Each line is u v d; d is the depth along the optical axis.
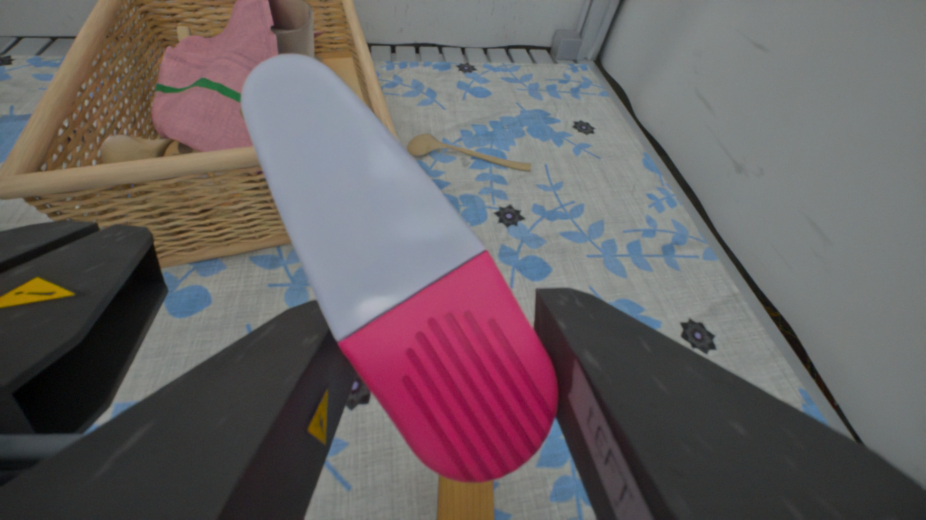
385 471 0.240
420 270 0.074
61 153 0.255
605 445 0.056
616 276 0.355
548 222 0.388
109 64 0.333
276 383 0.062
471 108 0.499
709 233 0.405
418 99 0.498
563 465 0.253
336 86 0.073
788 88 0.326
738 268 1.330
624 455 0.050
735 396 0.057
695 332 0.327
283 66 0.071
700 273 0.368
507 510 0.234
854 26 0.276
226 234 0.303
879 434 0.275
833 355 0.306
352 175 0.072
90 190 0.231
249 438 0.050
